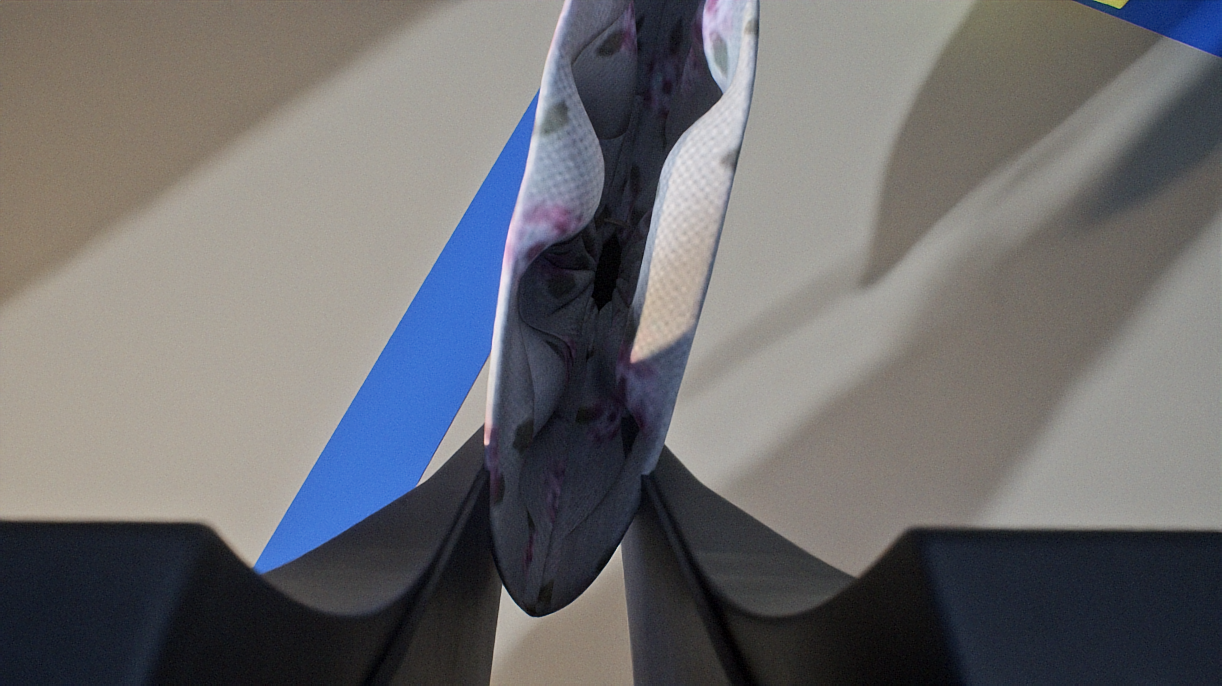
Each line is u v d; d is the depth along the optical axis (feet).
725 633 0.229
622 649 1.082
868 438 1.172
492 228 1.237
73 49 1.295
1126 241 1.273
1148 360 1.221
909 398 1.190
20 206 1.220
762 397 1.183
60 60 1.289
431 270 1.215
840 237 1.256
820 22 1.362
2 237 1.205
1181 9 1.396
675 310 0.370
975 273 1.248
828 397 1.186
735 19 0.384
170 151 1.253
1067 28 1.377
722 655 0.222
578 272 0.521
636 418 0.382
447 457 1.142
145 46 1.301
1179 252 1.271
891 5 1.377
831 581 0.256
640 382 0.377
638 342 0.382
